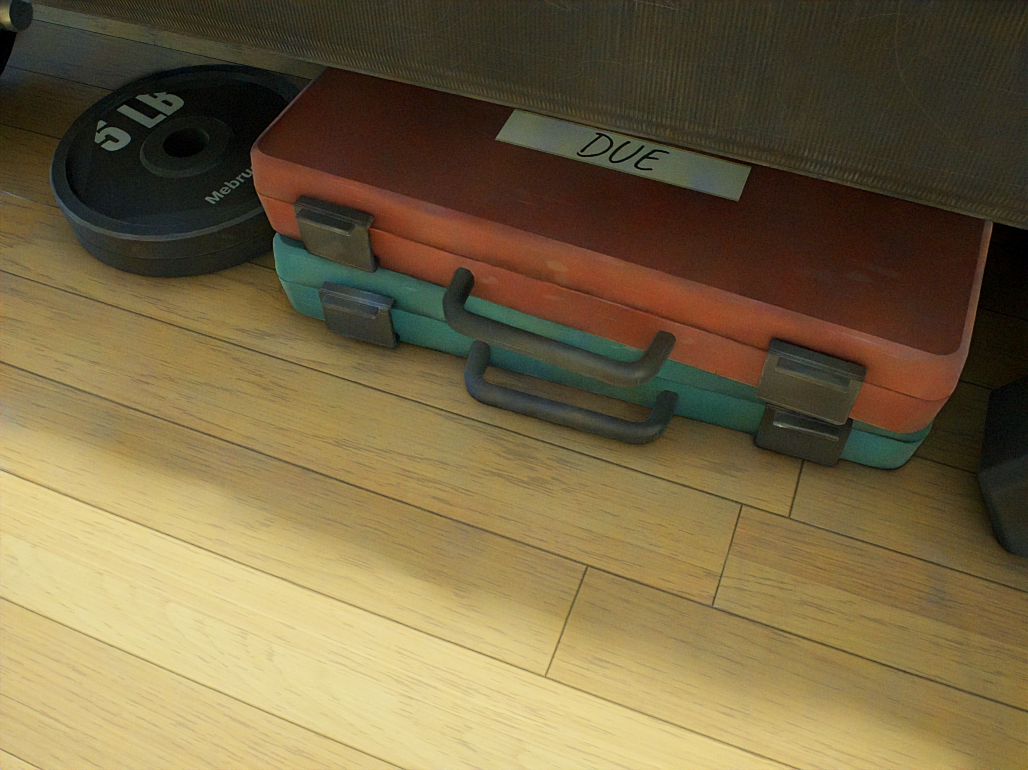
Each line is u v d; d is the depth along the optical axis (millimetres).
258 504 464
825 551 445
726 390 459
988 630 420
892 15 251
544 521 457
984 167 275
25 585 440
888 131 278
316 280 503
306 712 403
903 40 256
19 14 585
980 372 507
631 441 465
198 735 398
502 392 476
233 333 531
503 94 324
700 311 411
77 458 482
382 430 490
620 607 430
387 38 321
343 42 329
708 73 286
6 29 590
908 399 397
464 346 505
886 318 392
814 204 434
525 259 432
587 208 434
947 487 465
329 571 443
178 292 550
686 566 442
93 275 560
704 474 472
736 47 276
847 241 419
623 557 445
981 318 529
